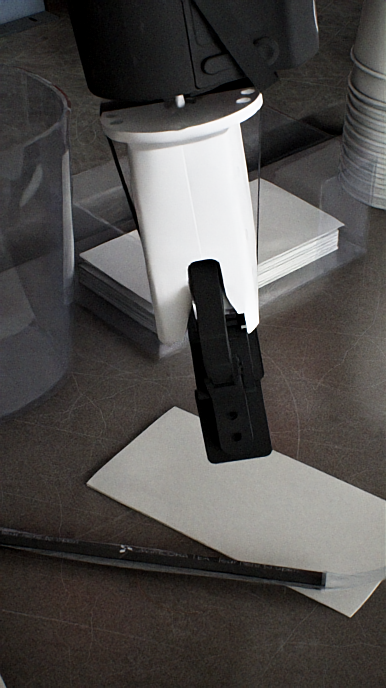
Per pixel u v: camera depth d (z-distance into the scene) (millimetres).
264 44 576
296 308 871
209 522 704
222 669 627
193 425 769
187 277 604
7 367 813
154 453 748
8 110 1072
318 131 1097
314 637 644
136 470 736
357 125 957
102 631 644
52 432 764
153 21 563
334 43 1191
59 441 758
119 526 703
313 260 909
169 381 805
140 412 780
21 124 1053
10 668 625
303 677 624
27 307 865
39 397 790
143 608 657
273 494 722
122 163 1005
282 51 580
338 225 909
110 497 720
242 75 583
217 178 589
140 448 752
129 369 814
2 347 829
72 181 981
